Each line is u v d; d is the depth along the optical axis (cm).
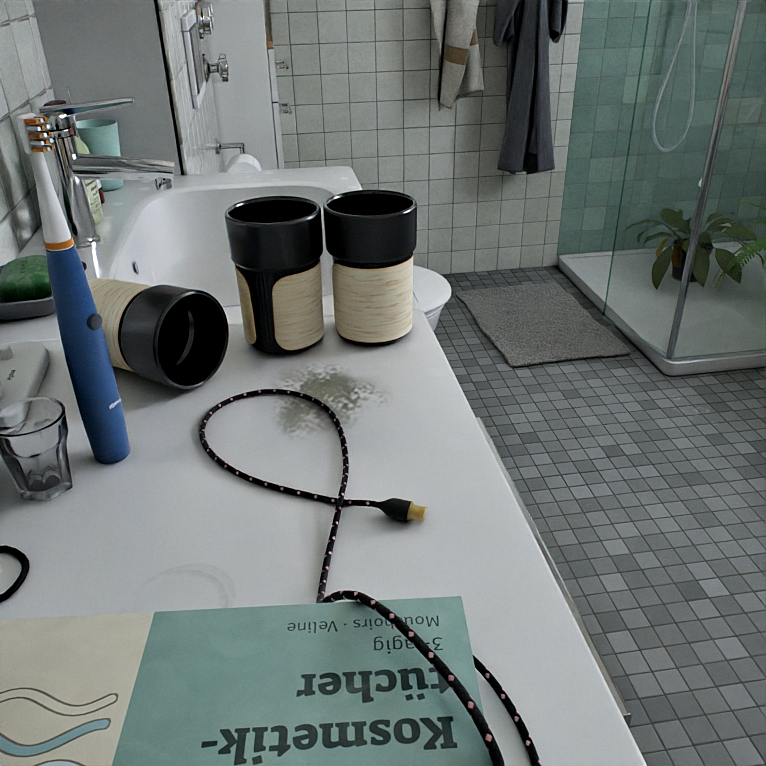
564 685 36.8
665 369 232.8
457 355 247.5
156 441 56.1
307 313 66.1
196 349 65.6
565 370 237.3
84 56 114.1
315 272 65.3
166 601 42.1
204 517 48.4
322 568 43.6
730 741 125.6
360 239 62.6
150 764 26.4
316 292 66.3
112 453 53.2
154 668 30.0
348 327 68.0
